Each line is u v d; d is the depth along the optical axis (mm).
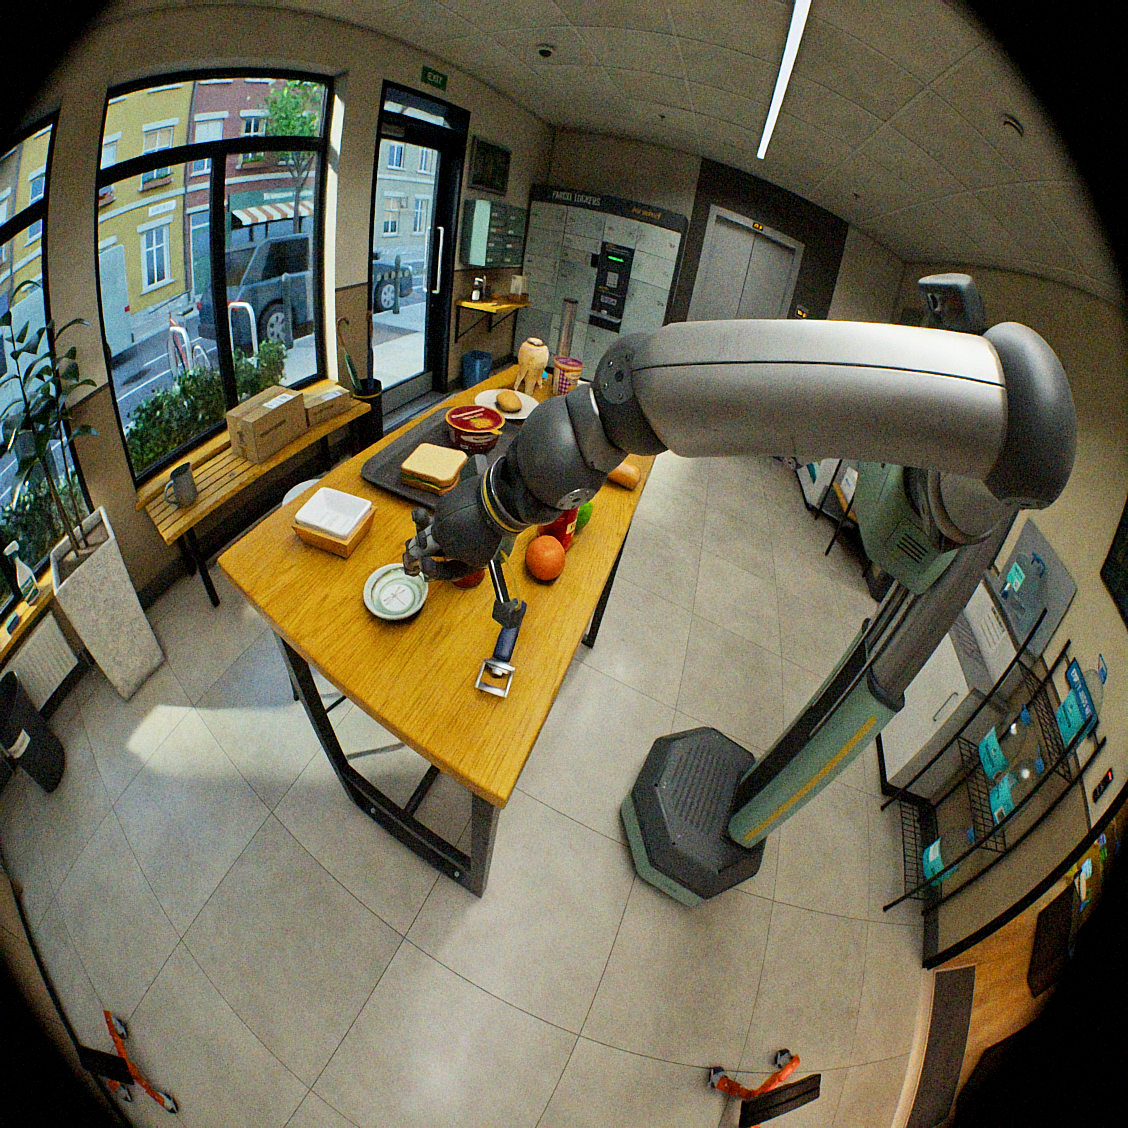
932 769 1112
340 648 484
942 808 1040
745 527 2836
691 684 1743
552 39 1392
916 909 846
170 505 1329
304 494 696
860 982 707
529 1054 690
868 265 2594
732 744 1245
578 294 3868
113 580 926
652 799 1109
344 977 750
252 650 1454
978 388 101
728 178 2927
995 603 984
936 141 557
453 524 356
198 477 1494
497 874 1090
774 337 177
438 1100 540
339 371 2347
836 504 3118
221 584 1649
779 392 178
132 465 1255
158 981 430
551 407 283
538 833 1208
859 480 631
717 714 1638
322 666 462
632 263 3473
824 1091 411
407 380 3263
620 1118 529
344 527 611
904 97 496
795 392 172
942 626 459
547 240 3699
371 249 2146
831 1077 446
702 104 1769
